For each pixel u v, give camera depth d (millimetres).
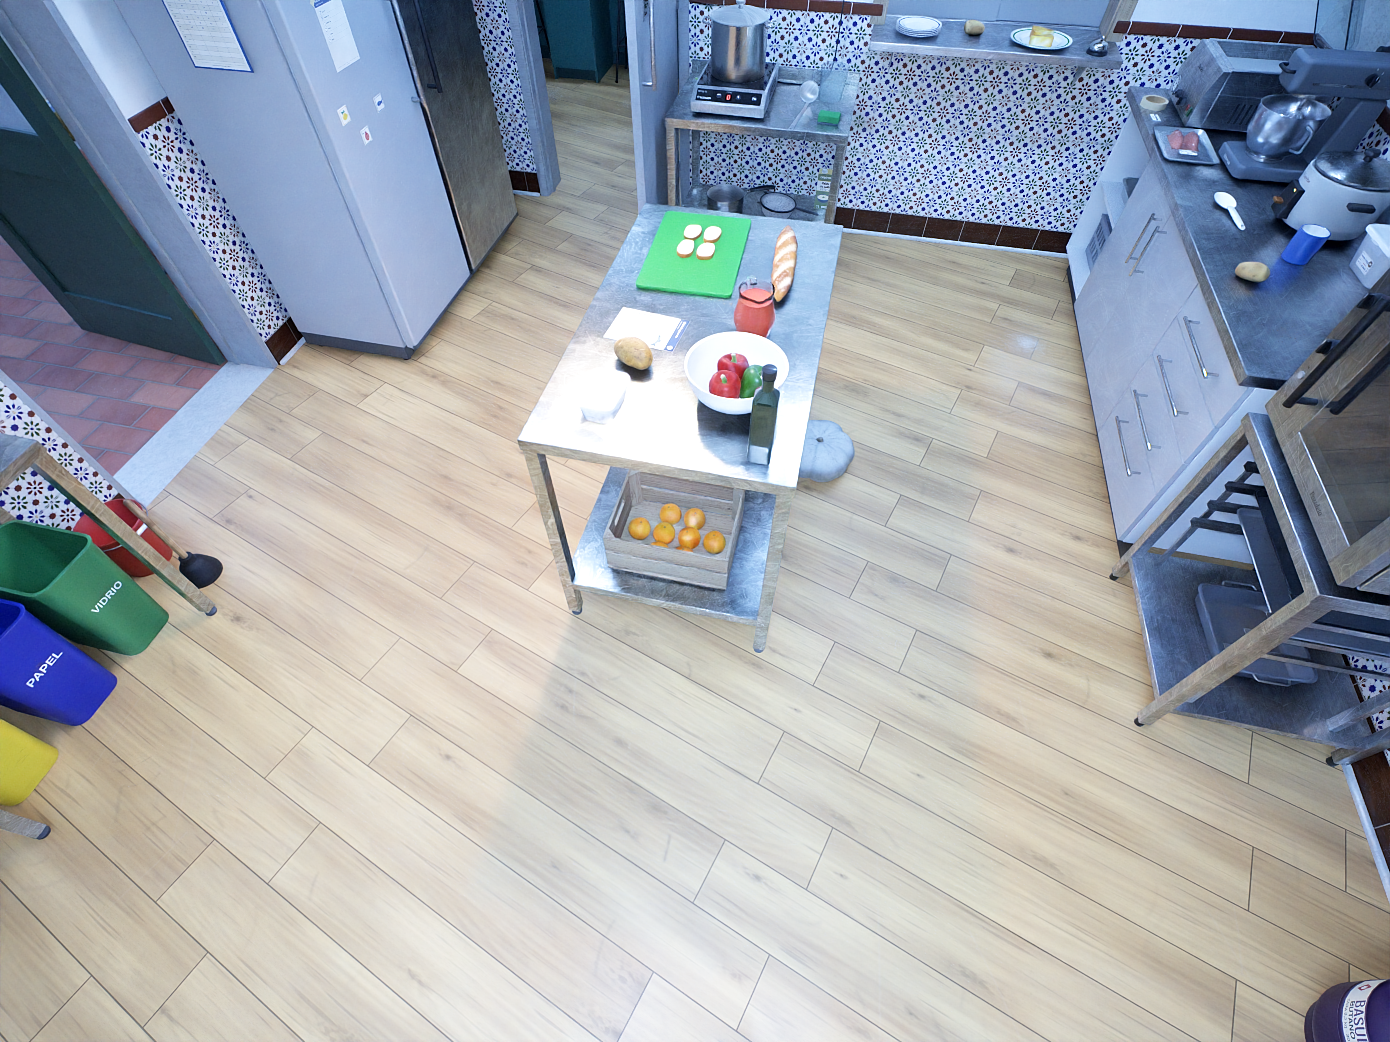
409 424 2955
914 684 2208
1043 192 3511
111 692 2203
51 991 1714
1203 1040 1644
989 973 1728
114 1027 1668
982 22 3130
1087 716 2140
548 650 2288
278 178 2554
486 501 2688
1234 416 1917
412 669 2248
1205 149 2602
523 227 3950
